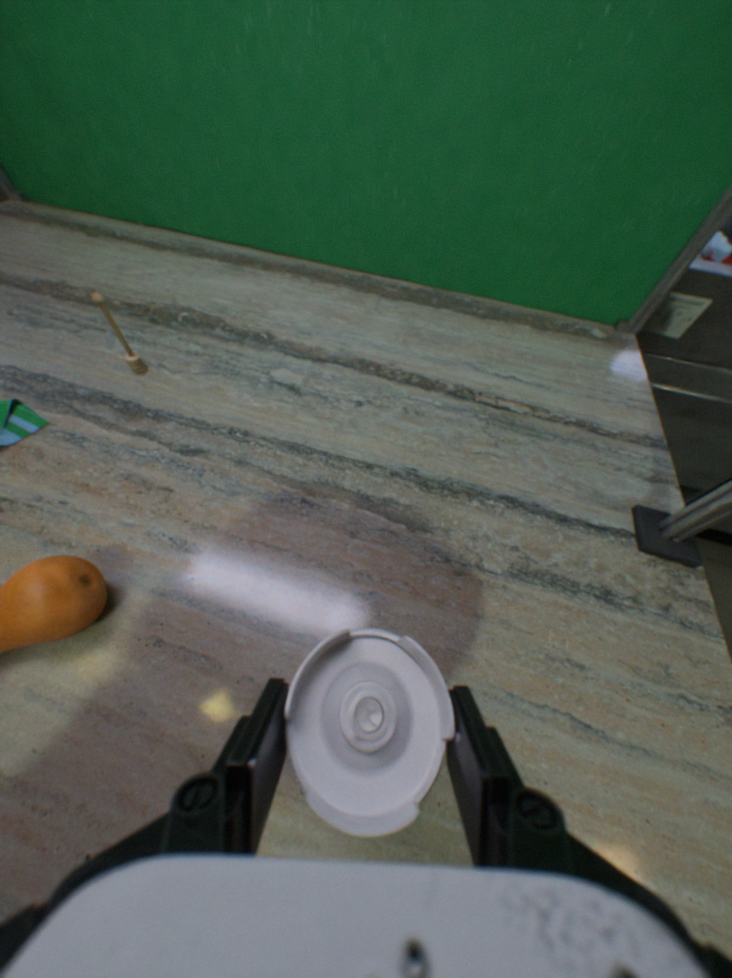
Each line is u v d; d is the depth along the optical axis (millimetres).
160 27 526
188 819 75
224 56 531
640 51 413
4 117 701
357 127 547
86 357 501
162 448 411
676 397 872
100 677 272
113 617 299
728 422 883
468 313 647
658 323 749
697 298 695
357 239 676
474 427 467
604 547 371
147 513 360
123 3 519
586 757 262
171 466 397
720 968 59
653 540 366
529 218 570
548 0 406
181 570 327
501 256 625
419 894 51
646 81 428
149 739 252
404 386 508
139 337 537
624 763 262
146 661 281
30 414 426
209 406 458
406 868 54
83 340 524
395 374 524
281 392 483
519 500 400
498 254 624
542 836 73
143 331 547
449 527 373
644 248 556
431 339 587
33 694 263
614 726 275
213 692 271
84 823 225
